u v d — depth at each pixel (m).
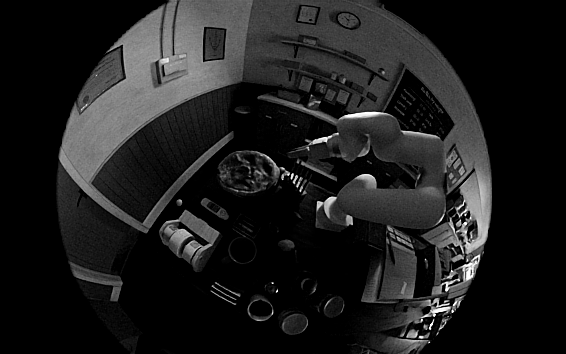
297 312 0.231
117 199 0.583
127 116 0.438
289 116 1.361
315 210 0.545
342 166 1.796
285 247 0.399
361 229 0.431
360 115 0.227
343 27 0.437
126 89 0.286
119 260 0.619
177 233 0.301
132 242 0.873
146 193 0.945
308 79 1.207
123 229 0.738
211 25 0.413
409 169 1.060
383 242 0.358
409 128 0.948
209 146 1.705
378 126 0.189
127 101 0.362
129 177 0.683
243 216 0.465
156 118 0.727
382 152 0.220
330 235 0.488
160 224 1.153
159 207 1.185
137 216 0.870
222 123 1.708
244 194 0.430
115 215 0.567
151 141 0.799
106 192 0.445
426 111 0.604
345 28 0.438
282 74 1.273
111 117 0.291
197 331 0.596
